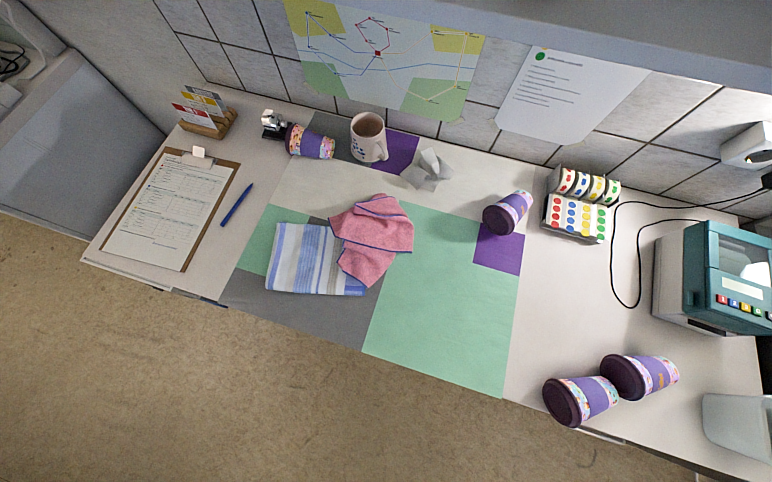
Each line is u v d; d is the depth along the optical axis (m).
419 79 0.647
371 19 0.558
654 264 0.672
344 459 1.281
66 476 1.254
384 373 1.407
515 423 1.334
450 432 1.320
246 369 1.410
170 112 1.120
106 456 1.280
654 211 0.729
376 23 0.562
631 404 0.574
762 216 0.706
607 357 0.571
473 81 0.613
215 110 0.785
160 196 0.733
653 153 0.639
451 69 0.602
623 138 0.629
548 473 1.267
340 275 0.651
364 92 0.729
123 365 1.414
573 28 0.260
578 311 0.639
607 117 0.595
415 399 1.367
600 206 0.699
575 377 0.591
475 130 0.734
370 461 1.279
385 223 0.695
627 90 0.534
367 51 0.623
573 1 0.273
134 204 0.724
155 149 1.287
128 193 0.740
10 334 1.463
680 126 0.566
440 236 0.700
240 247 0.689
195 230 0.700
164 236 0.694
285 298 0.645
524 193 0.682
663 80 0.502
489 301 0.645
